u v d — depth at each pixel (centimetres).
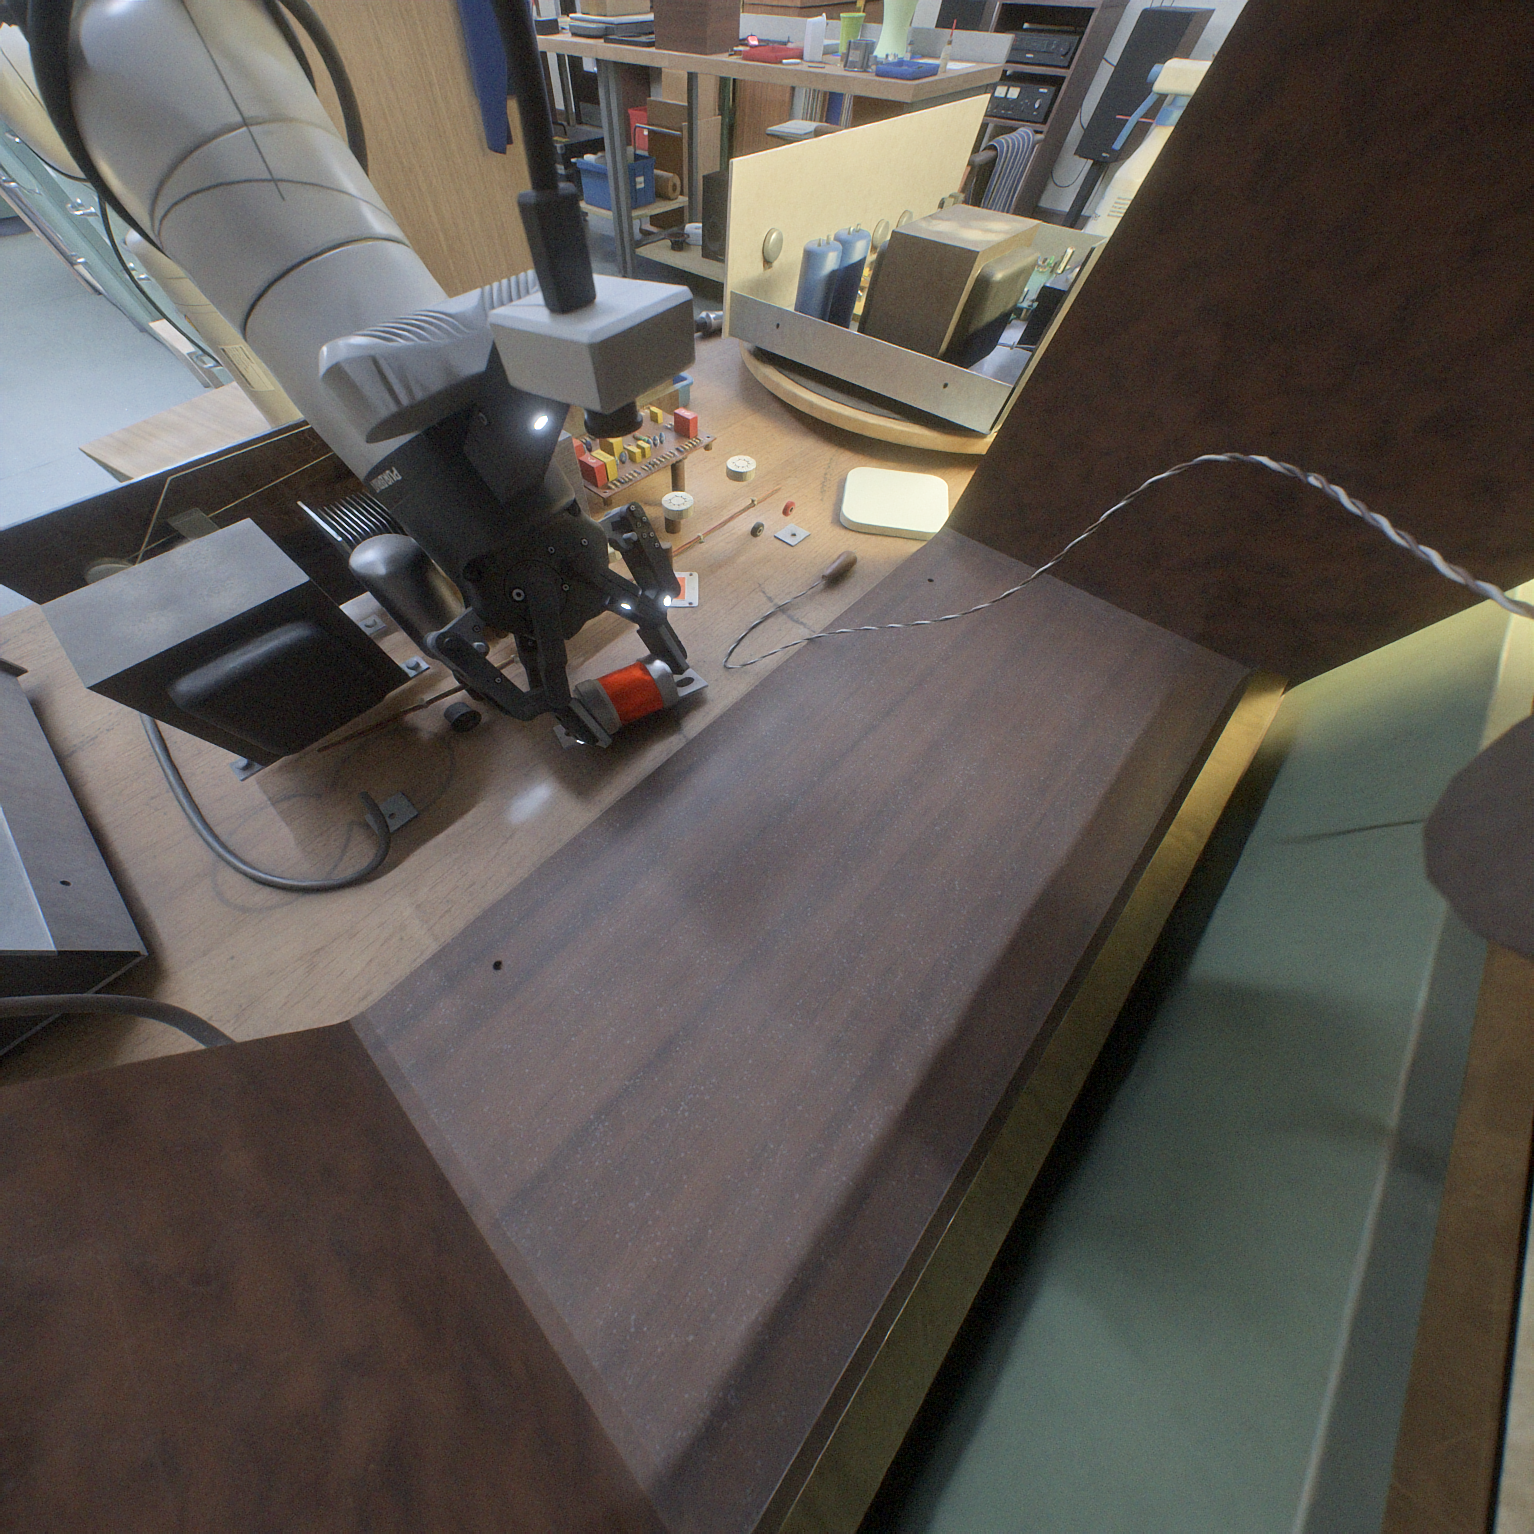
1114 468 26.7
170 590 19.1
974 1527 13.1
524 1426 12.7
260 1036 21.8
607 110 219.2
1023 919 22.1
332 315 14.3
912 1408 14.2
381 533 27.6
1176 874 22.1
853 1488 13.5
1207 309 20.9
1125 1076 19.7
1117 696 28.4
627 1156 17.9
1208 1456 10.9
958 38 171.2
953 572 33.8
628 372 10.6
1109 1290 14.7
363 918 24.4
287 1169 13.1
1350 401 20.0
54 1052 21.5
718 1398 14.9
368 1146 15.8
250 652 18.8
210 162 12.3
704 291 265.2
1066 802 25.0
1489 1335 7.1
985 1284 17.8
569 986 20.7
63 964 19.7
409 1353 11.9
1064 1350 14.4
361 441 16.4
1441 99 15.1
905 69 150.8
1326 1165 12.9
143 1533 7.2
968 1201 16.5
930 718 27.6
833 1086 18.9
